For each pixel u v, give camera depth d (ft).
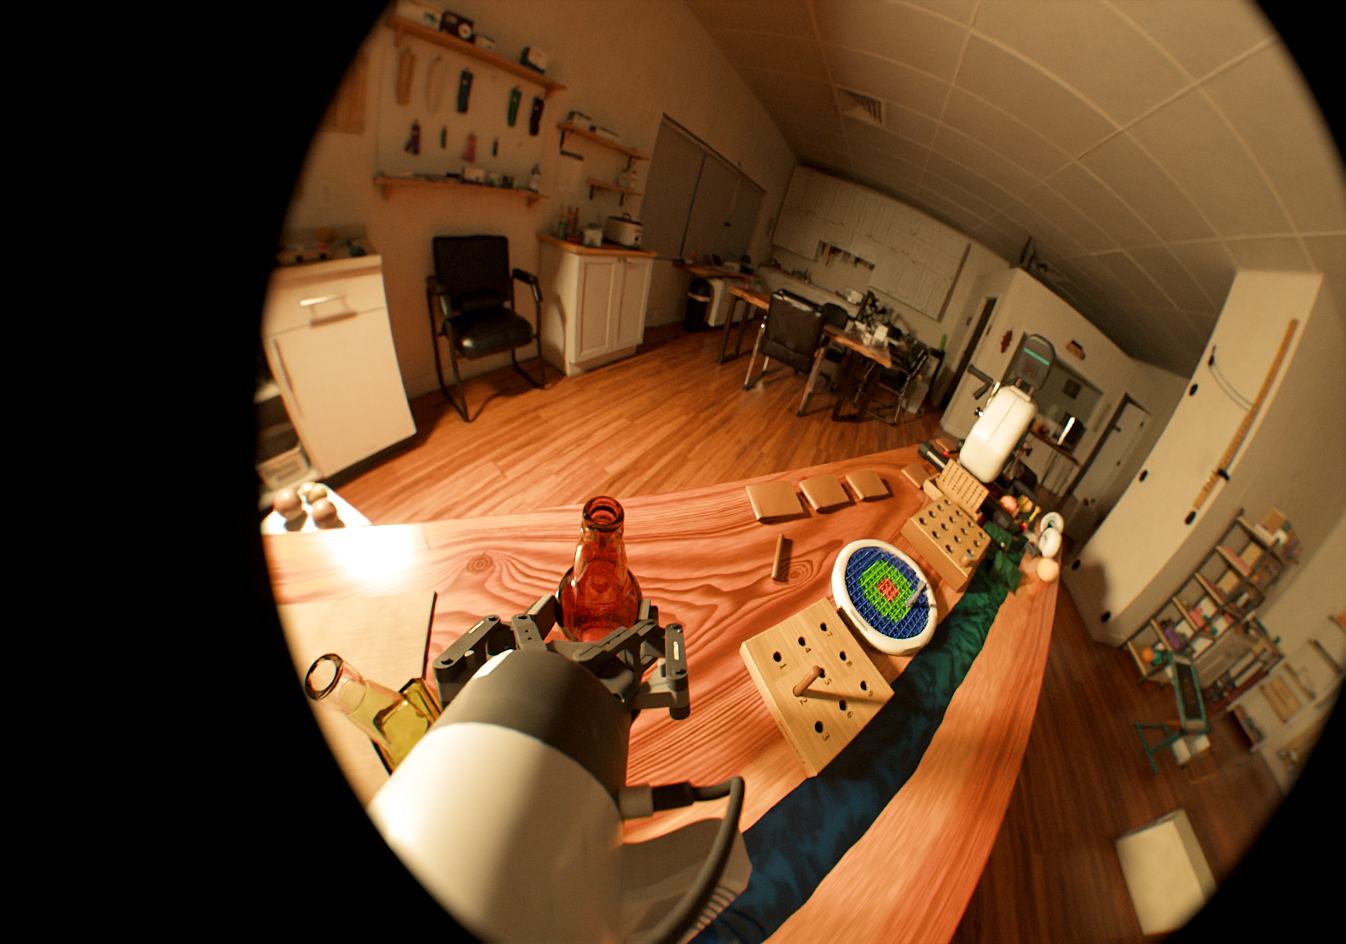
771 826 0.648
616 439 5.154
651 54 4.673
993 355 12.674
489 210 3.308
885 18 3.982
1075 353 11.130
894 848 0.650
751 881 0.477
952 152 8.325
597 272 5.401
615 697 0.277
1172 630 4.077
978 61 4.066
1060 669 4.292
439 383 3.376
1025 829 1.877
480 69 1.795
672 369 8.402
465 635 0.254
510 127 2.870
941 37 3.920
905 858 0.619
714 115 8.044
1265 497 2.852
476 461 3.064
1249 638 2.831
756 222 15.370
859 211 16.085
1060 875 1.308
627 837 0.454
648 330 10.066
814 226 16.954
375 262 1.220
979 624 1.823
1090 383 11.902
